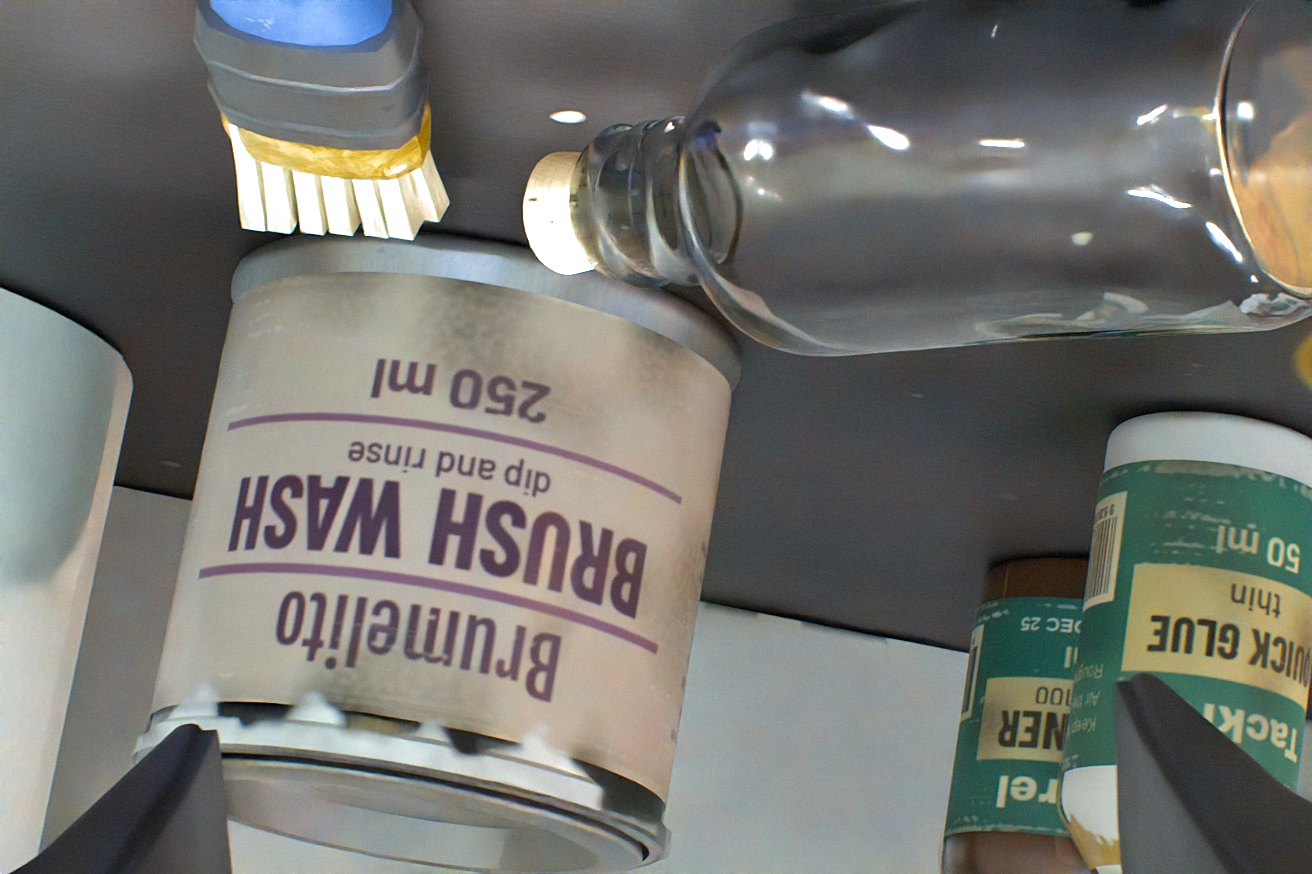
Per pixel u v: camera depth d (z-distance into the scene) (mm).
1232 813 199
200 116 478
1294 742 525
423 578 494
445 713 490
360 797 537
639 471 511
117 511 688
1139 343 508
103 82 470
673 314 518
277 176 457
